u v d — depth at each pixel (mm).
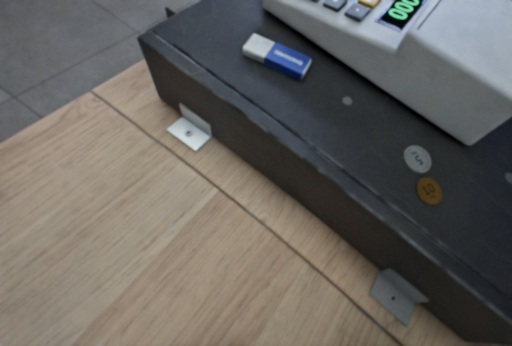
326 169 271
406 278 304
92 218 306
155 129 359
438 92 286
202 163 350
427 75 281
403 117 318
